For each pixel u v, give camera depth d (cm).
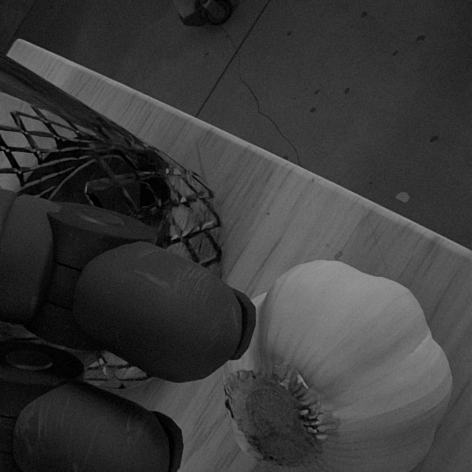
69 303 9.9
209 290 9.3
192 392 18.9
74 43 191.0
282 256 18.6
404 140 105.8
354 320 11.7
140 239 10.1
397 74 111.3
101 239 9.7
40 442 9.4
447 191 97.7
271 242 19.0
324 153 115.5
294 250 18.4
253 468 16.7
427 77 107.1
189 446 18.3
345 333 11.6
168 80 153.0
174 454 10.2
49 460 9.4
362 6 122.2
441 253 15.6
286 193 19.3
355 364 11.5
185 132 23.3
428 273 15.6
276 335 12.0
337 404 11.5
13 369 10.1
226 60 142.1
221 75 141.3
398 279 16.1
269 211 19.5
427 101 105.5
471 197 94.8
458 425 13.8
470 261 15.0
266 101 129.5
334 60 121.8
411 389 11.6
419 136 104.2
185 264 9.6
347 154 112.2
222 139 21.9
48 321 10.0
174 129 23.8
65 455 9.2
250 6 143.7
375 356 11.6
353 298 12.1
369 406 11.4
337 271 12.7
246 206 20.2
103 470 9.1
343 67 119.8
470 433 13.6
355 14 122.6
